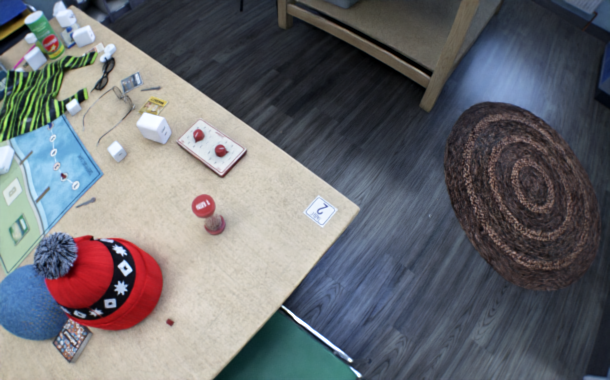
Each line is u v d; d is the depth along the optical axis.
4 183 0.697
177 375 0.527
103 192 0.689
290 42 1.969
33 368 0.505
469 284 1.324
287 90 1.787
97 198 0.682
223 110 0.784
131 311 0.508
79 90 0.830
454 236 1.424
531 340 1.183
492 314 1.256
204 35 2.019
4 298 0.462
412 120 1.706
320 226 0.658
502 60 1.992
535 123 1.733
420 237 1.425
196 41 1.993
